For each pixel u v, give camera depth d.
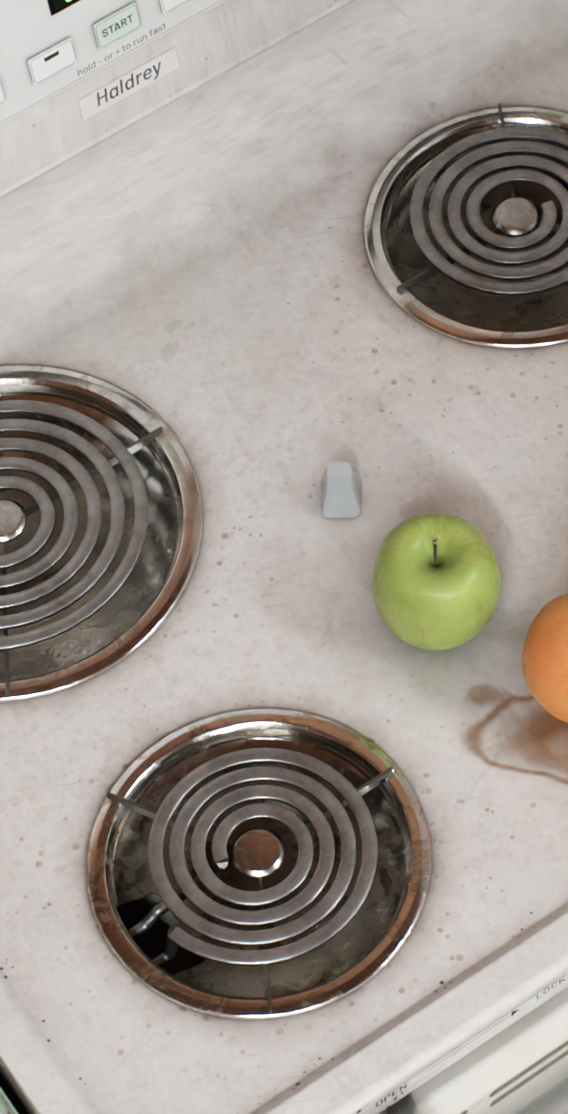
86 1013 1.765
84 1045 1.755
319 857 1.794
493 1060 1.777
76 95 1.920
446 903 1.788
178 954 1.850
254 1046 1.748
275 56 2.036
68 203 2.005
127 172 2.018
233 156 2.057
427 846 1.805
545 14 2.135
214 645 1.891
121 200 2.026
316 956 1.796
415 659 1.877
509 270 2.013
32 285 2.021
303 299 2.029
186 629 1.899
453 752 1.841
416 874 1.795
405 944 1.776
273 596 1.908
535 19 2.132
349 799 1.812
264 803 1.815
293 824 1.805
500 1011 1.748
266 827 1.854
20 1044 1.751
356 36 2.063
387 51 2.083
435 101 2.109
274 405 1.985
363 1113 1.732
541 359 1.991
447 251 2.025
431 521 1.846
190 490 1.949
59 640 1.926
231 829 1.806
